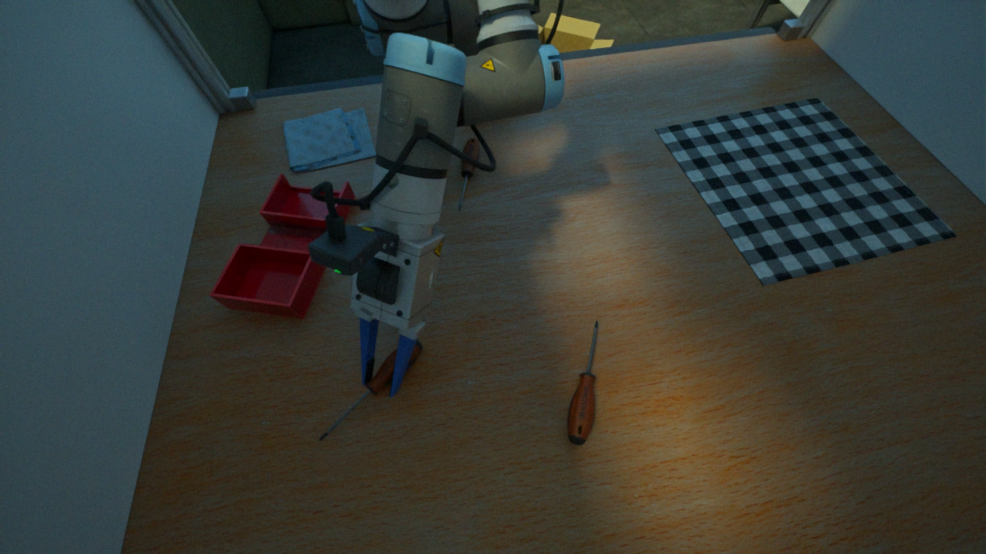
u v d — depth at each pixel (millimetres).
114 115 451
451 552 368
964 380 445
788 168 606
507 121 663
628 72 728
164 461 407
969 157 577
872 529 375
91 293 385
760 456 407
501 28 355
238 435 419
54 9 399
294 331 478
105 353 388
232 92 662
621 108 678
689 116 667
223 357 462
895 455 407
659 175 601
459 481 397
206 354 464
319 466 404
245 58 1910
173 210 520
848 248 532
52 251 355
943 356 458
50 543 313
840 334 472
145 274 455
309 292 489
